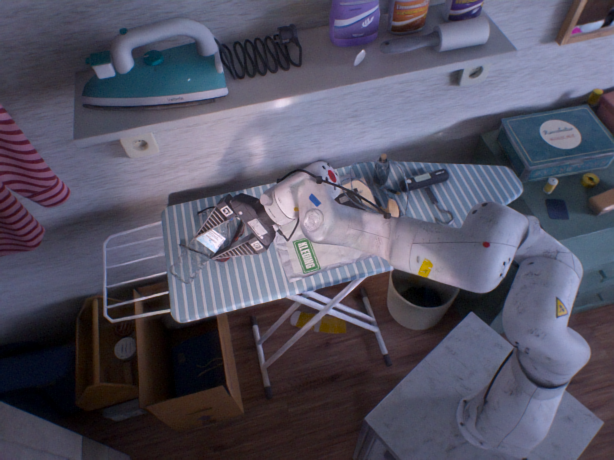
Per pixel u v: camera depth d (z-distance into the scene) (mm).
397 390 1163
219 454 1705
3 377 1661
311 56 971
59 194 1074
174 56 866
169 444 1731
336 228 767
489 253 635
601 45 1306
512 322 649
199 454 1708
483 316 1749
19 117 1028
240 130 1219
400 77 934
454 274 655
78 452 1289
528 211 1303
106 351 1693
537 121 1370
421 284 2051
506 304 679
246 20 978
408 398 1152
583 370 1825
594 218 1267
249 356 1905
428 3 960
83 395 1464
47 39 907
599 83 1437
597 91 1394
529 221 678
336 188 816
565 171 1330
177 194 1357
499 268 636
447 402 1143
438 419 1122
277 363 1885
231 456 1700
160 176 1280
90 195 1272
